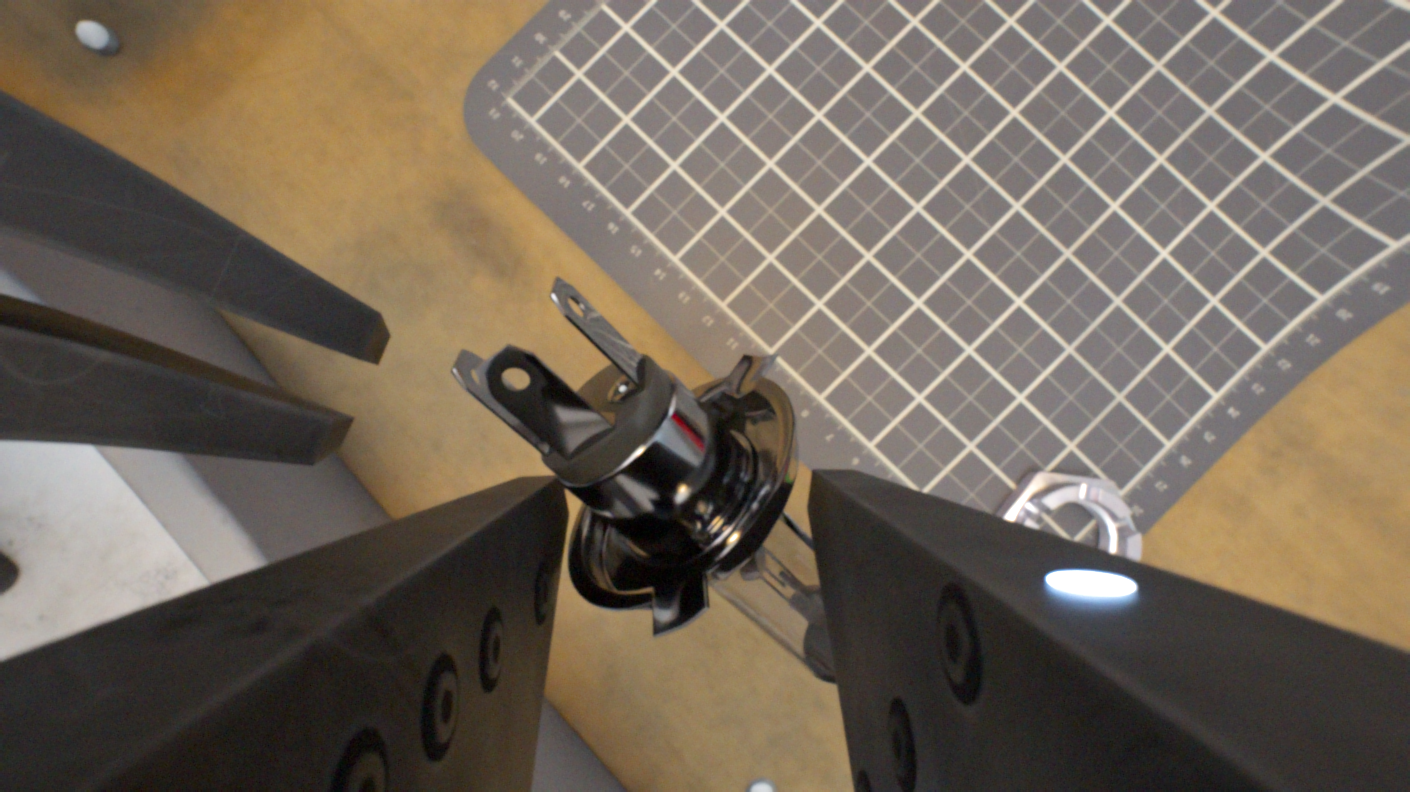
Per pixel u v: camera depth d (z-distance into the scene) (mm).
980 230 269
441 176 281
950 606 51
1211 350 265
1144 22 269
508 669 79
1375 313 263
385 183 282
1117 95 269
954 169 270
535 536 94
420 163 281
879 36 273
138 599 371
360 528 253
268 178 284
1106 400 266
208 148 285
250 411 81
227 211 284
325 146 283
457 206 280
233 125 285
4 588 370
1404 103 265
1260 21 267
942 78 271
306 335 84
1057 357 267
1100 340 267
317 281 84
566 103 277
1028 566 52
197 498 199
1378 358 266
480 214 280
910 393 269
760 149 273
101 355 69
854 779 87
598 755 273
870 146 272
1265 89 267
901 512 75
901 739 64
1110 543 256
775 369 271
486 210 280
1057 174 269
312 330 85
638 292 274
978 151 270
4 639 373
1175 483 264
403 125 282
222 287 76
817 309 271
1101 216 268
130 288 241
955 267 269
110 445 72
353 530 248
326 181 283
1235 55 267
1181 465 264
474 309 279
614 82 276
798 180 272
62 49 288
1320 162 265
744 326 272
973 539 62
